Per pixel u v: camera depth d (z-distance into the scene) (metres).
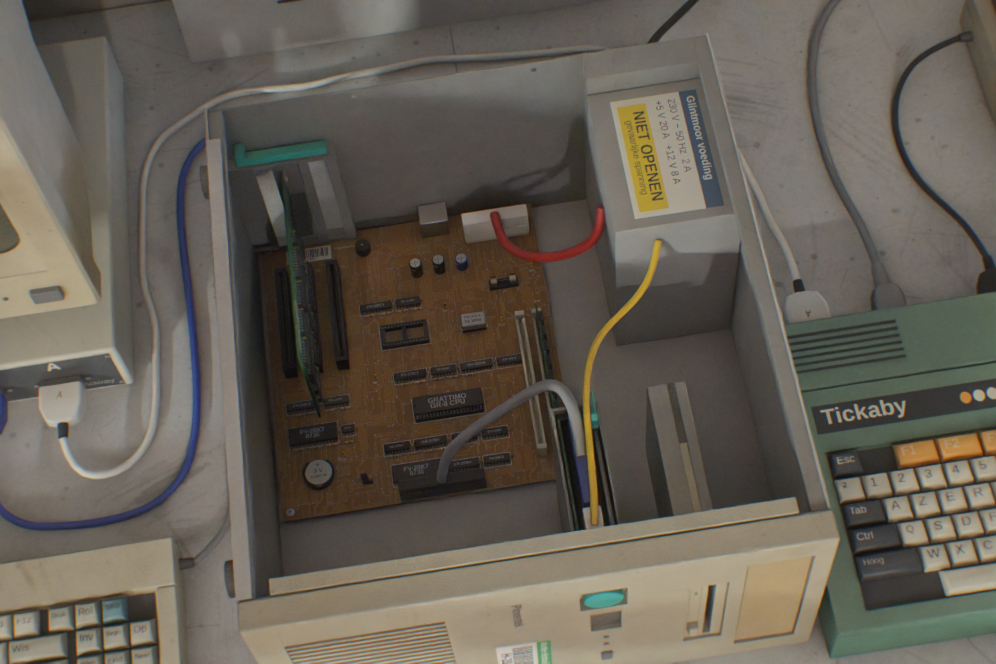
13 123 1.050
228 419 1.059
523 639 1.075
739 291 1.218
